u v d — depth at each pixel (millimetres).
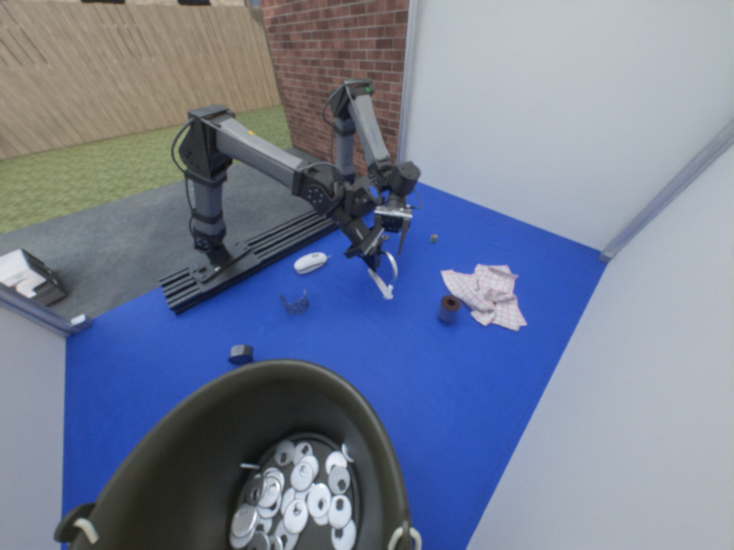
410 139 1123
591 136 676
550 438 350
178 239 2139
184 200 2667
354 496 391
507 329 600
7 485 353
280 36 2732
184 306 669
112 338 622
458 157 995
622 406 263
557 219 842
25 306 543
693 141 557
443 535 359
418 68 933
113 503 234
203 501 327
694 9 480
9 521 332
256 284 742
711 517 138
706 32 482
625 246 708
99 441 460
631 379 281
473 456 424
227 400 315
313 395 336
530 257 785
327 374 308
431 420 466
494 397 491
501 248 822
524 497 308
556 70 662
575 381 402
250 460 408
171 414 281
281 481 399
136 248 2065
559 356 547
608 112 631
